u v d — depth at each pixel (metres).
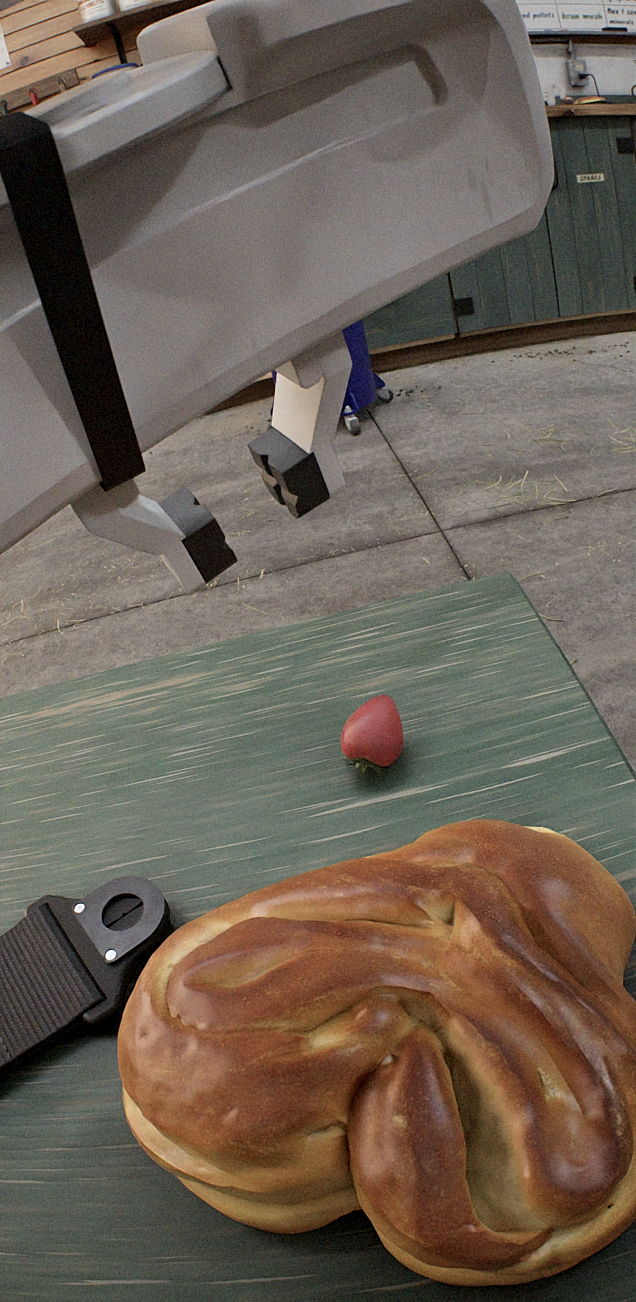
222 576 1.595
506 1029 0.156
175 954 0.196
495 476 1.691
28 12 1.981
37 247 0.093
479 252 0.148
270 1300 0.143
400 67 0.111
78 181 0.099
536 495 1.574
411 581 1.412
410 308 2.363
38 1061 0.216
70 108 0.091
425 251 0.140
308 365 0.154
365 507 1.702
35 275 0.097
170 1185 0.176
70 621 1.602
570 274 2.305
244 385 0.142
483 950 0.170
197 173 0.110
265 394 2.584
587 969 0.166
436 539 1.516
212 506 1.905
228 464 2.122
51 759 0.343
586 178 2.088
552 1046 0.151
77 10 2.011
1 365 0.113
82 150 0.085
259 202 0.117
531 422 1.911
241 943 0.186
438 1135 0.135
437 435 1.960
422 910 0.187
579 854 0.201
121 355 0.123
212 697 0.353
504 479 1.669
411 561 1.470
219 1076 0.156
